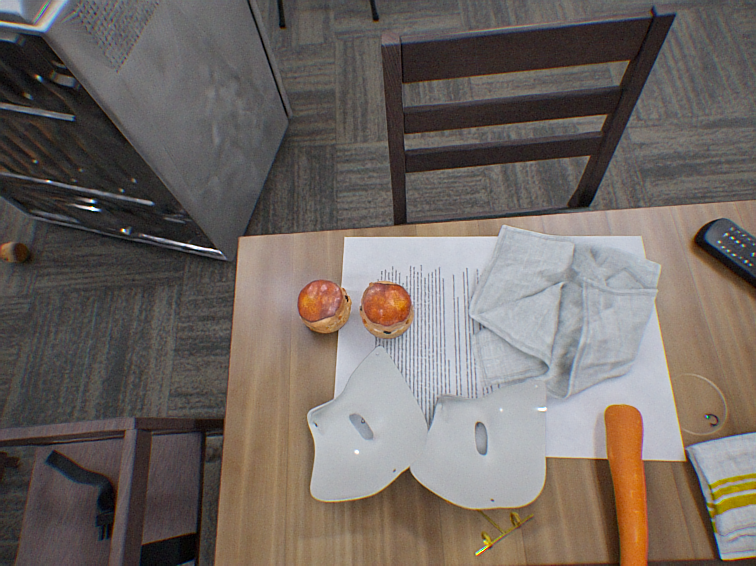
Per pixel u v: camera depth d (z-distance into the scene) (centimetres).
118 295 153.8
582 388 59.0
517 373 61.2
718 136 160.4
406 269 68.0
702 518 53.9
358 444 58.3
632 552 51.0
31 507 83.5
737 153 157.5
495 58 73.3
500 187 158.9
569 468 56.8
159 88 101.6
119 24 87.7
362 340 64.5
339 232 71.1
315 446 58.2
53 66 85.3
